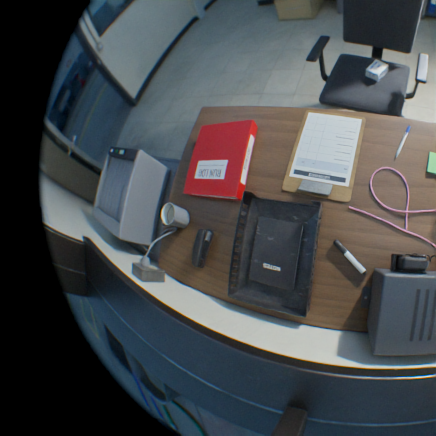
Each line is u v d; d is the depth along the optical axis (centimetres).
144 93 189.8
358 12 105.2
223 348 26.8
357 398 24.8
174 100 181.3
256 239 65.9
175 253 63.1
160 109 178.0
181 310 37.5
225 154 72.2
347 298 62.1
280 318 58.8
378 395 25.1
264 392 24.0
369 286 63.5
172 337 25.5
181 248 64.1
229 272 57.1
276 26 218.3
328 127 81.4
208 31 226.5
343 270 65.1
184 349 25.0
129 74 153.0
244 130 75.1
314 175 75.0
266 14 231.2
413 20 102.0
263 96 178.8
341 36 208.3
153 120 173.0
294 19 222.8
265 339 40.8
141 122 172.9
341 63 132.0
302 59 194.9
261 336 41.9
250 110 84.5
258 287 61.6
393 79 127.0
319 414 22.8
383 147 79.5
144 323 25.0
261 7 240.4
